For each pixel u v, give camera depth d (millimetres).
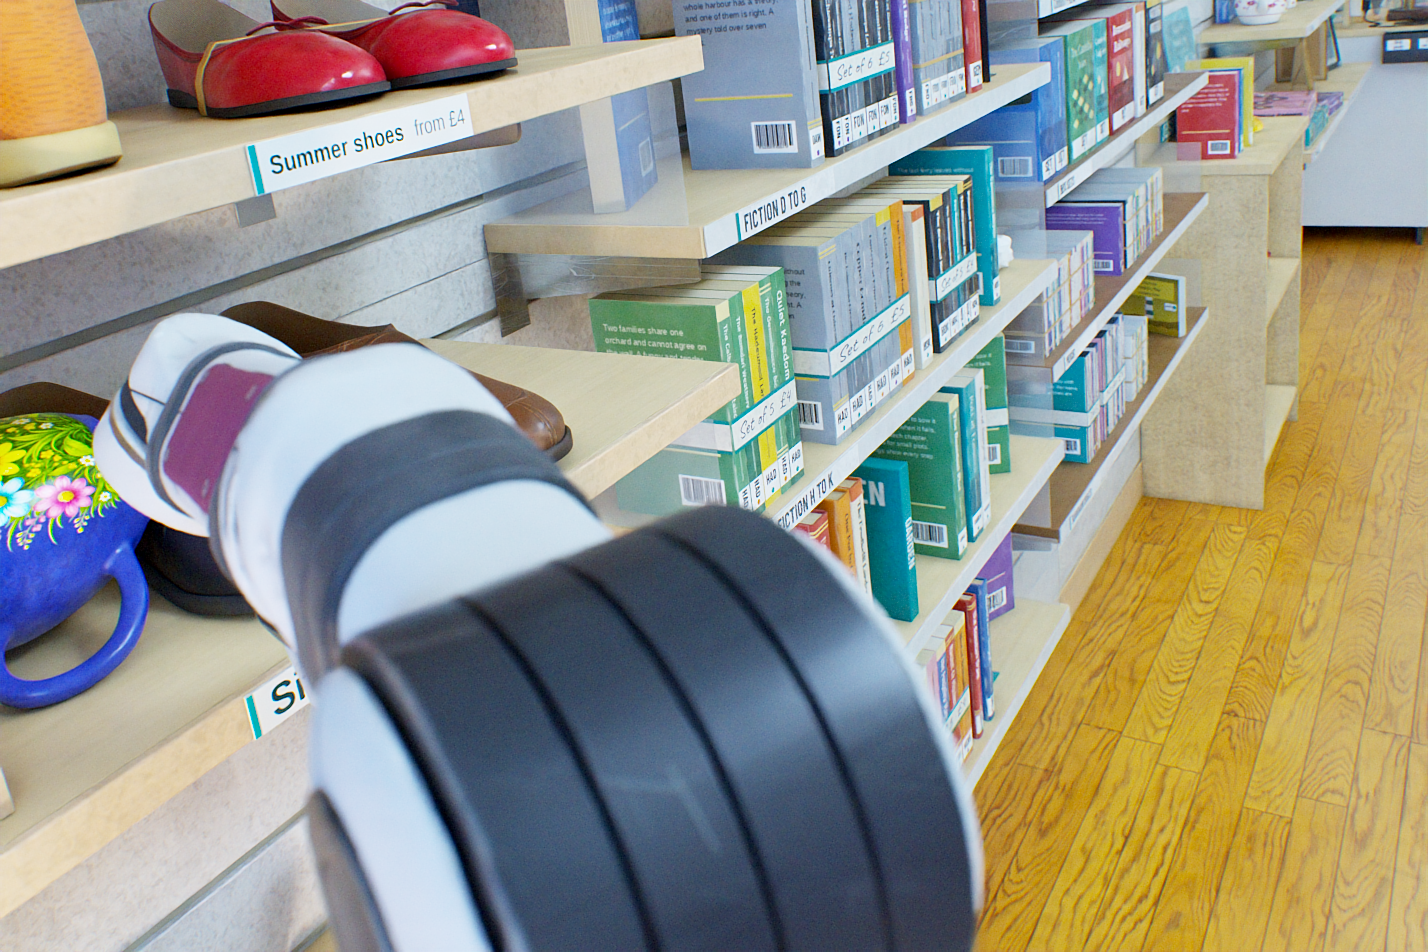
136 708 529
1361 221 5102
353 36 710
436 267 1039
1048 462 1769
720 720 136
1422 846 1990
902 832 138
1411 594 2670
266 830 922
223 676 546
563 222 1045
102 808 477
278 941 938
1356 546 2884
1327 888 1932
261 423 217
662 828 128
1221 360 3040
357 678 152
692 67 794
